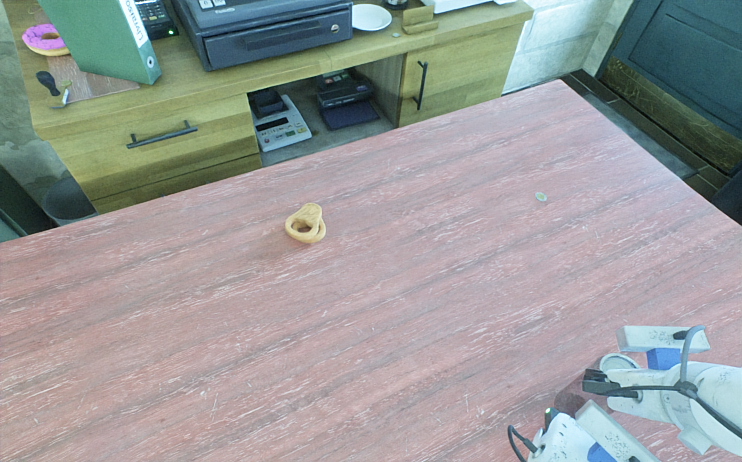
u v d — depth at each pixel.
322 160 1.092
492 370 0.797
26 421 0.716
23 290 0.846
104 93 1.078
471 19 1.380
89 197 1.204
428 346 0.817
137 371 0.766
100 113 1.040
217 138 1.253
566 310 0.877
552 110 1.251
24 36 1.133
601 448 0.462
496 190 1.060
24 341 0.789
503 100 1.269
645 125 2.544
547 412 0.549
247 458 0.695
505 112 1.237
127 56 1.053
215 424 0.721
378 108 1.642
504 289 0.898
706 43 2.227
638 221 1.023
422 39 1.310
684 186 1.097
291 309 0.848
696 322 0.876
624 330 0.540
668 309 0.890
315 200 1.014
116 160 1.161
